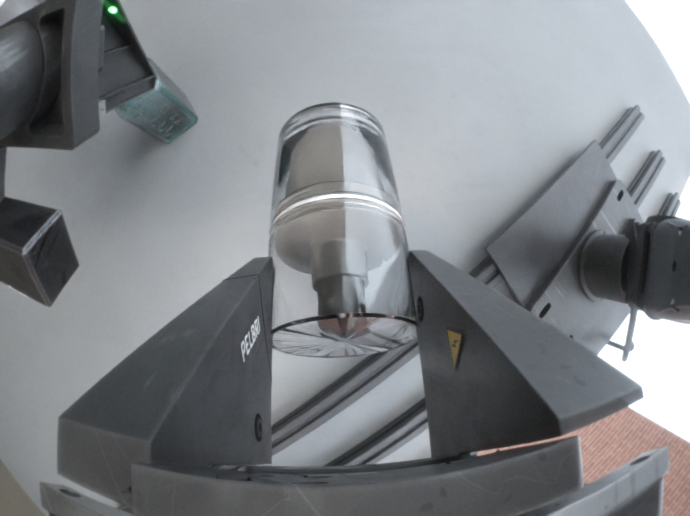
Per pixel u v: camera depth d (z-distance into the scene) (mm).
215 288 90
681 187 314
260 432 83
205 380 53
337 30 272
